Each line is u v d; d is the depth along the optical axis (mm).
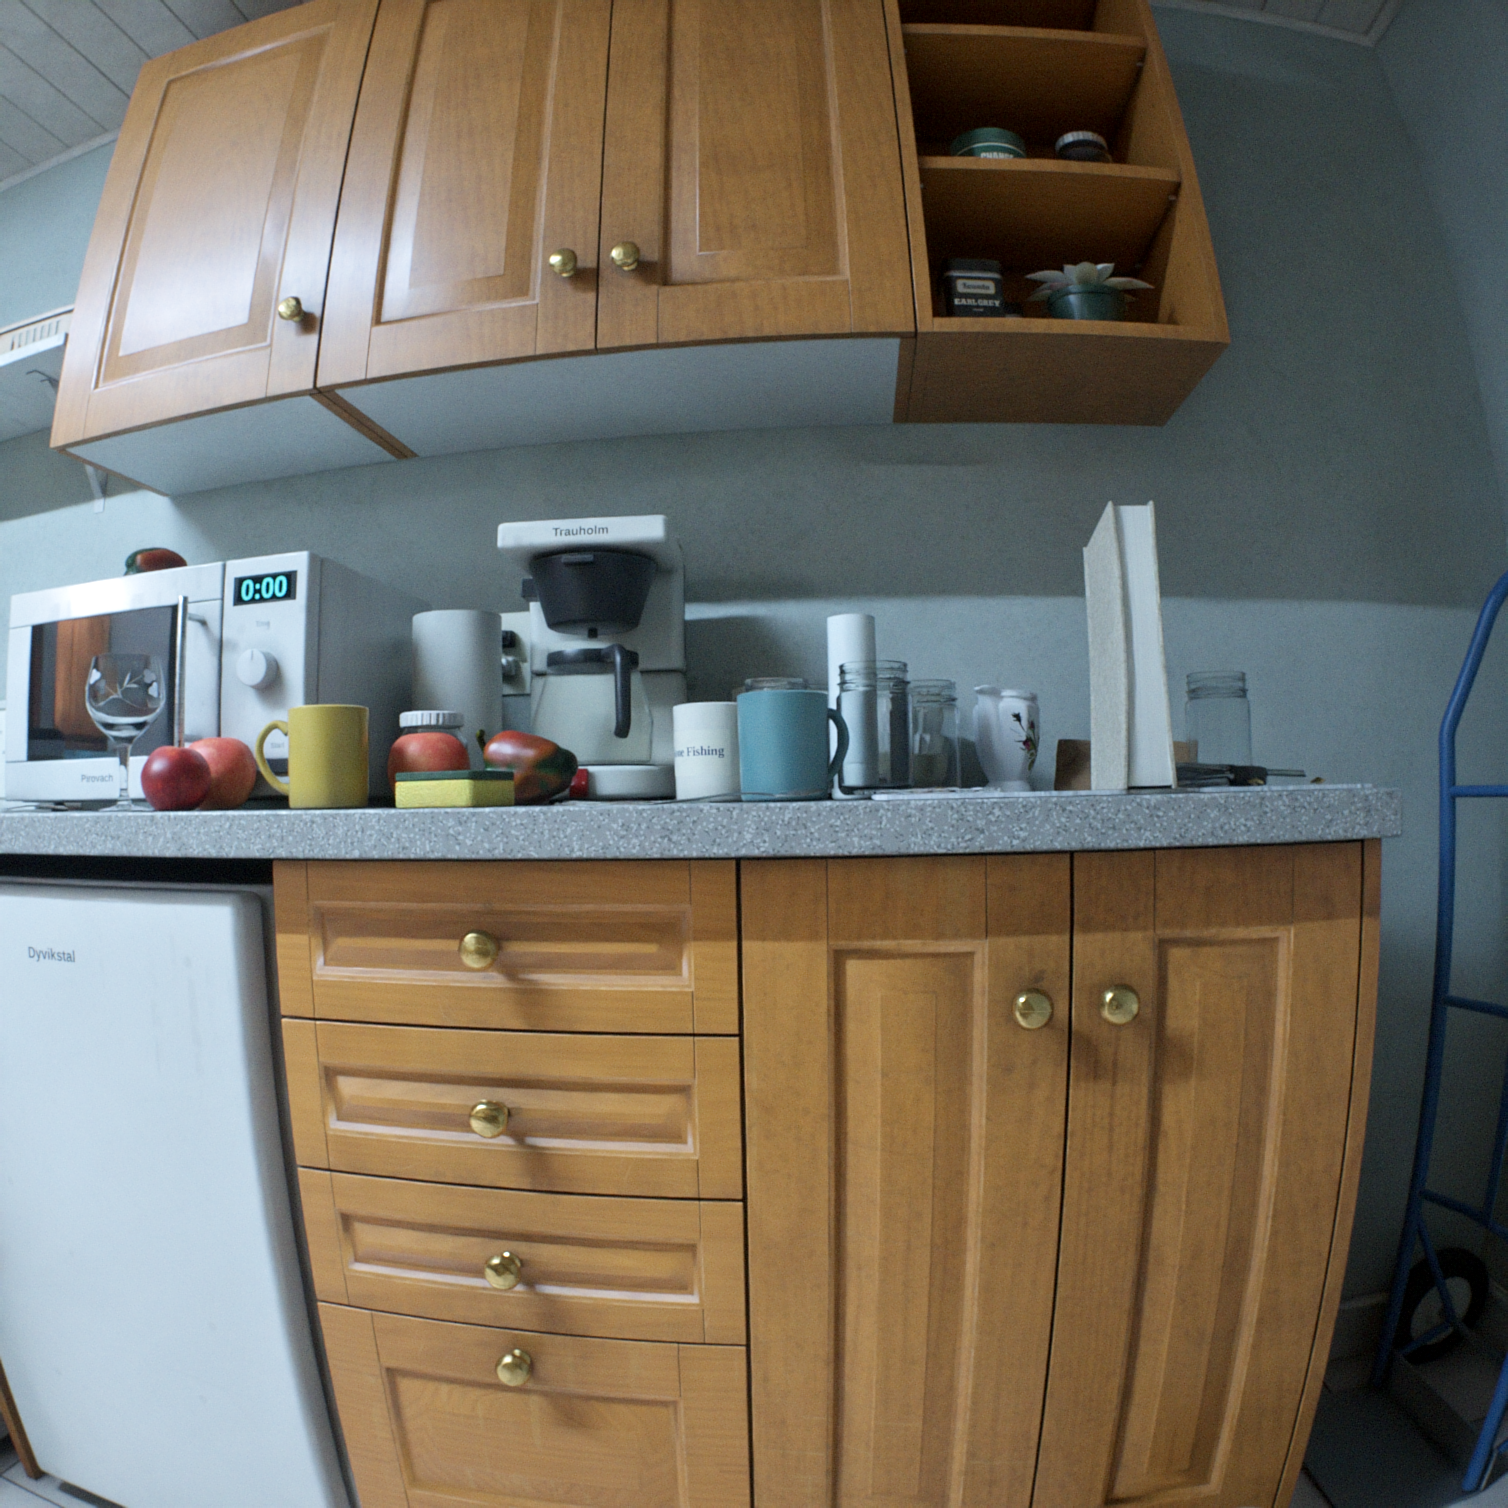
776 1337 838
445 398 1248
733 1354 841
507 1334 861
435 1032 870
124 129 1217
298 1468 870
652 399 1301
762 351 1155
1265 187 1363
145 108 1214
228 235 1187
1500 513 1322
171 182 1202
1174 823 774
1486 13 944
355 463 1471
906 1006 833
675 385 1255
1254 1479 789
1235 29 1365
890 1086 833
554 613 1164
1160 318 1261
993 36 1105
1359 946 799
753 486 1436
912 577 1413
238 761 981
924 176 1129
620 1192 853
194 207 1196
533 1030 873
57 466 1559
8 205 1603
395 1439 873
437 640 1212
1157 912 813
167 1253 884
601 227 1133
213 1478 882
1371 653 1346
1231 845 827
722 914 847
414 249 1157
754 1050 843
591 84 1138
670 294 1123
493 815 825
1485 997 1317
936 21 1343
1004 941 825
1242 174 1367
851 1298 839
